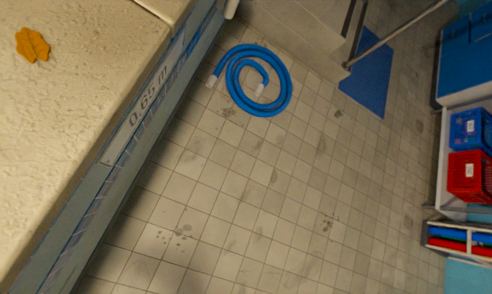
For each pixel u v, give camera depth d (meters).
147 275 1.003
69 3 0.309
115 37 0.326
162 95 0.659
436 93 2.164
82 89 0.297
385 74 2.014
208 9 0.702
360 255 1.525
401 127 1.977
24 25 0.284
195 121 1.221
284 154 1.420
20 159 0.259
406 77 2.154
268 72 1.484
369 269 1.536
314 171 1.493
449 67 2.146
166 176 1.110
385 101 1.941
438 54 2.408
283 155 1.415
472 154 1.827
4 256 0.240
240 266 1.179
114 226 0.985
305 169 1.466
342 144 1.644
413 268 1.716
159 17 0.365
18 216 0.250
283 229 1.322
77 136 0.285
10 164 0.255
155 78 0.497
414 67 2.246
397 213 1.754
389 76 2.031
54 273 0.489
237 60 1.361
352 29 1.664
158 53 0.369
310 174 1.475
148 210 1.051
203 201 1.161
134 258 0.994
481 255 1.483
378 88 1.932
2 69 0.267
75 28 0.307
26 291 0.390
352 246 1.511
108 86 0.311
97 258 0.941
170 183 1.111
